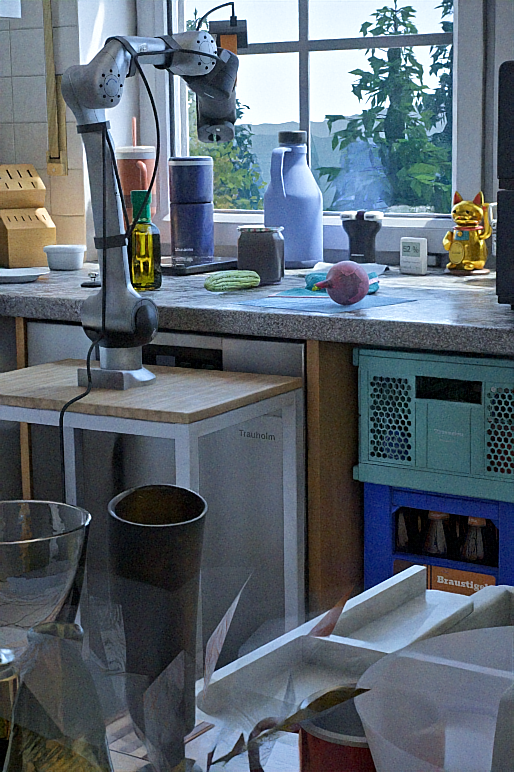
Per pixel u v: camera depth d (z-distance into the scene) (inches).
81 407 83.66
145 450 100.37
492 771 15.04
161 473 99.88
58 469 105.17
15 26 131.02
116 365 88.56
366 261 119.07
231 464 96.43
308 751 32.07
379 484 96.01
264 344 93.54
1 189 124.99
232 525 97.13
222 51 92.83
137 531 32.89
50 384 89.73
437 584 94.74
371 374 93.98
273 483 94.76
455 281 108.59
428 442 92.36
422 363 91.49
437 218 119.71
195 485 81.11
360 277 93.49
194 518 34.75
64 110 129.00
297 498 91.48
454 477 91.41
